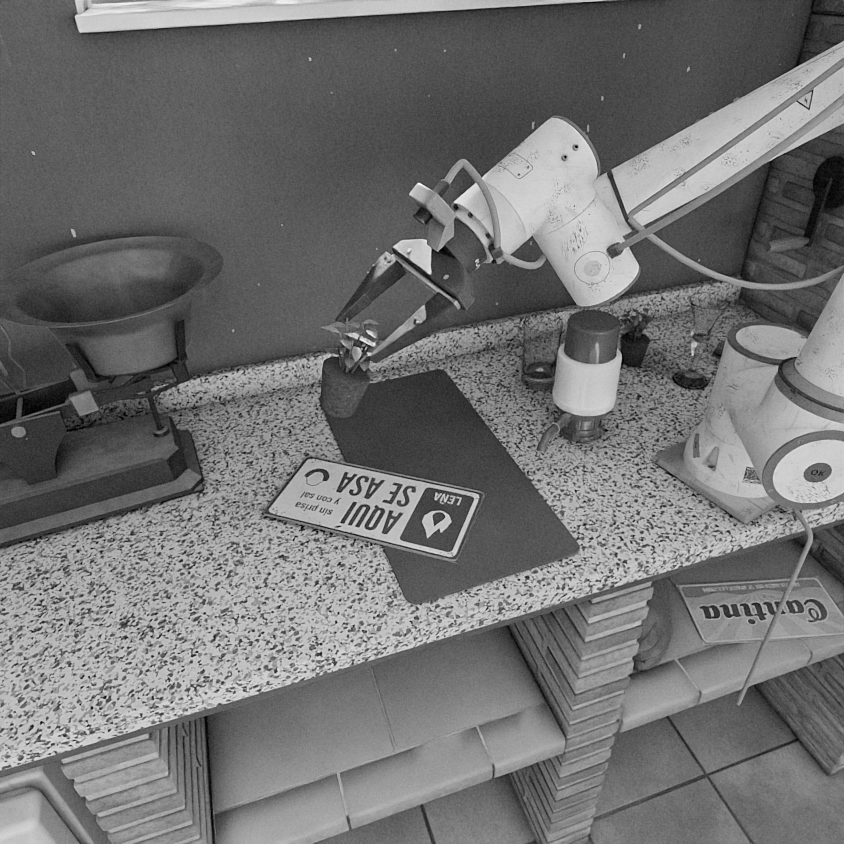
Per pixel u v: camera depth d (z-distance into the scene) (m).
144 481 0.977
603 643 0.982
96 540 0.933
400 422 1.135
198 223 1.051
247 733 1.140
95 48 0.887
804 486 0.768
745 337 0.893
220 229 1.066
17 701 0.733
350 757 1.101
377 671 1.230
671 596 1.350
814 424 0.729
